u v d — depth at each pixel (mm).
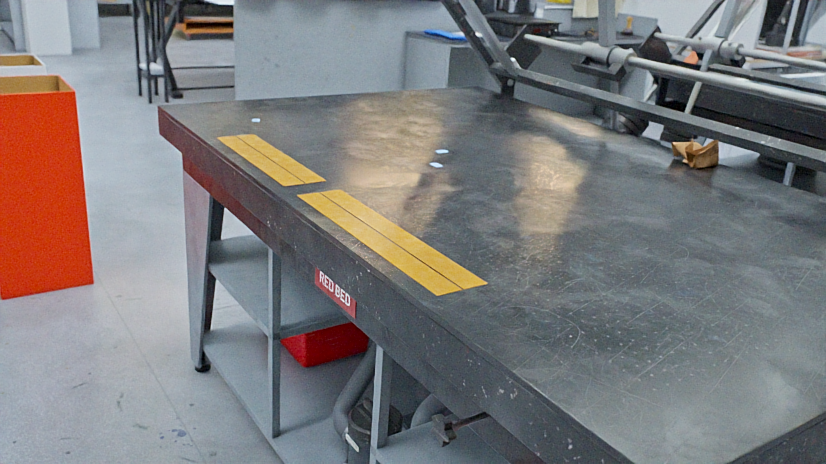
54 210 2795
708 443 848
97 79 6584
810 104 1920
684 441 848
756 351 1056
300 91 3847
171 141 2102
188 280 2354
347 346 2341
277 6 3621
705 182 1828
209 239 2139
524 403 949
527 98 4752
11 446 2053
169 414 2235
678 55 3264
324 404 2120
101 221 3584
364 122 2151
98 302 2842
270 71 3717
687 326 1112
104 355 2506
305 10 3708
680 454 826
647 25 4666
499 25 4155
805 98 1930
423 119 2238
